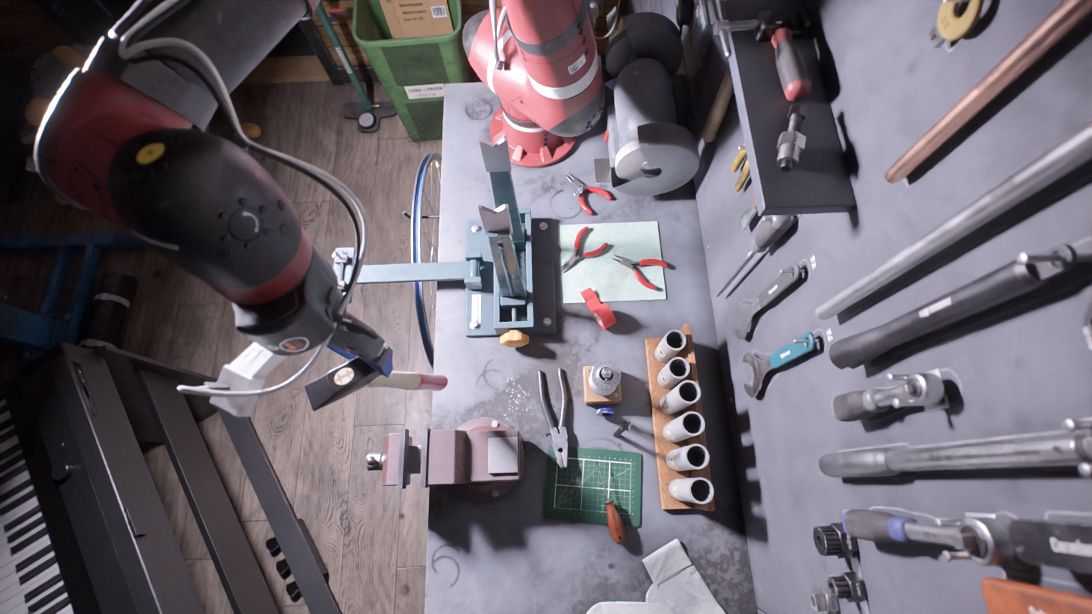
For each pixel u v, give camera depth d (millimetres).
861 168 545
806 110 578
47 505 1156
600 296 1102
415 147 2332
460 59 1897
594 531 953
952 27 400
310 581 1682
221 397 454
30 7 2026
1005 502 385
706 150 1070
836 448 616
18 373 1247
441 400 1037
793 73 583
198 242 350
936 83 437
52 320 1980
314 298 439
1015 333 371
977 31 394
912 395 439
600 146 1230
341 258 1075
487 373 1053
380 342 540
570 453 996
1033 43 328
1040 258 314
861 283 510
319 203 2244
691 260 1129
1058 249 316
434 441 900
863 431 560
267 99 2433
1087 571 297
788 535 756
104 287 2027
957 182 419
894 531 467
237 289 400
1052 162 314
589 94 781
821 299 637
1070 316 332
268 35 471
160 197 328
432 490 981
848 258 576
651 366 1041
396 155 2319
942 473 448
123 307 2045
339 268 1085
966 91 406
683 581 921
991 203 358
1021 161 361
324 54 2276
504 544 948
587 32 673
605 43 2295
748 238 863
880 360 526
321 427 1928
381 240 2180
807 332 647
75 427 1195
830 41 594
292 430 1926
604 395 978
